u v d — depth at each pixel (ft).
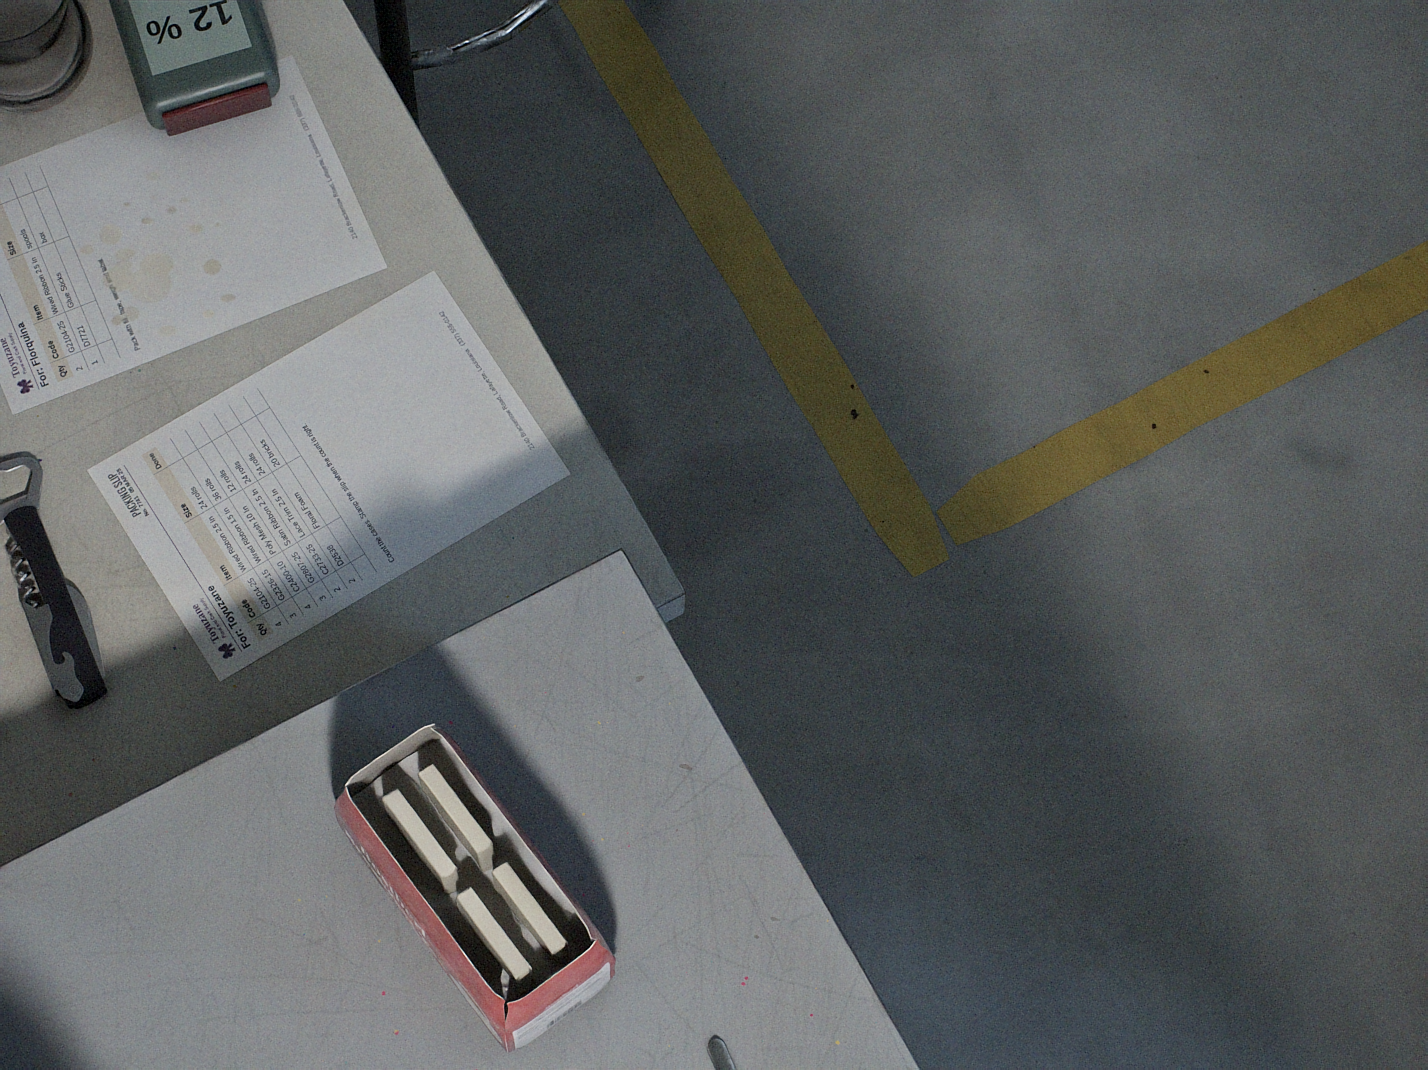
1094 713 8.815
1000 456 9.029
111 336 6.407
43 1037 5.535
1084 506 8.989
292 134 6.540
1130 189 9.272
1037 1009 8.575
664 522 8.959
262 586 6.259
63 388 6.374
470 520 6.305
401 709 5.714
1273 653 8.872
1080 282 9.186
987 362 9.111
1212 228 9.240
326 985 5.568
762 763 8.761
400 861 5.518
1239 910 8.661
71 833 5.640
